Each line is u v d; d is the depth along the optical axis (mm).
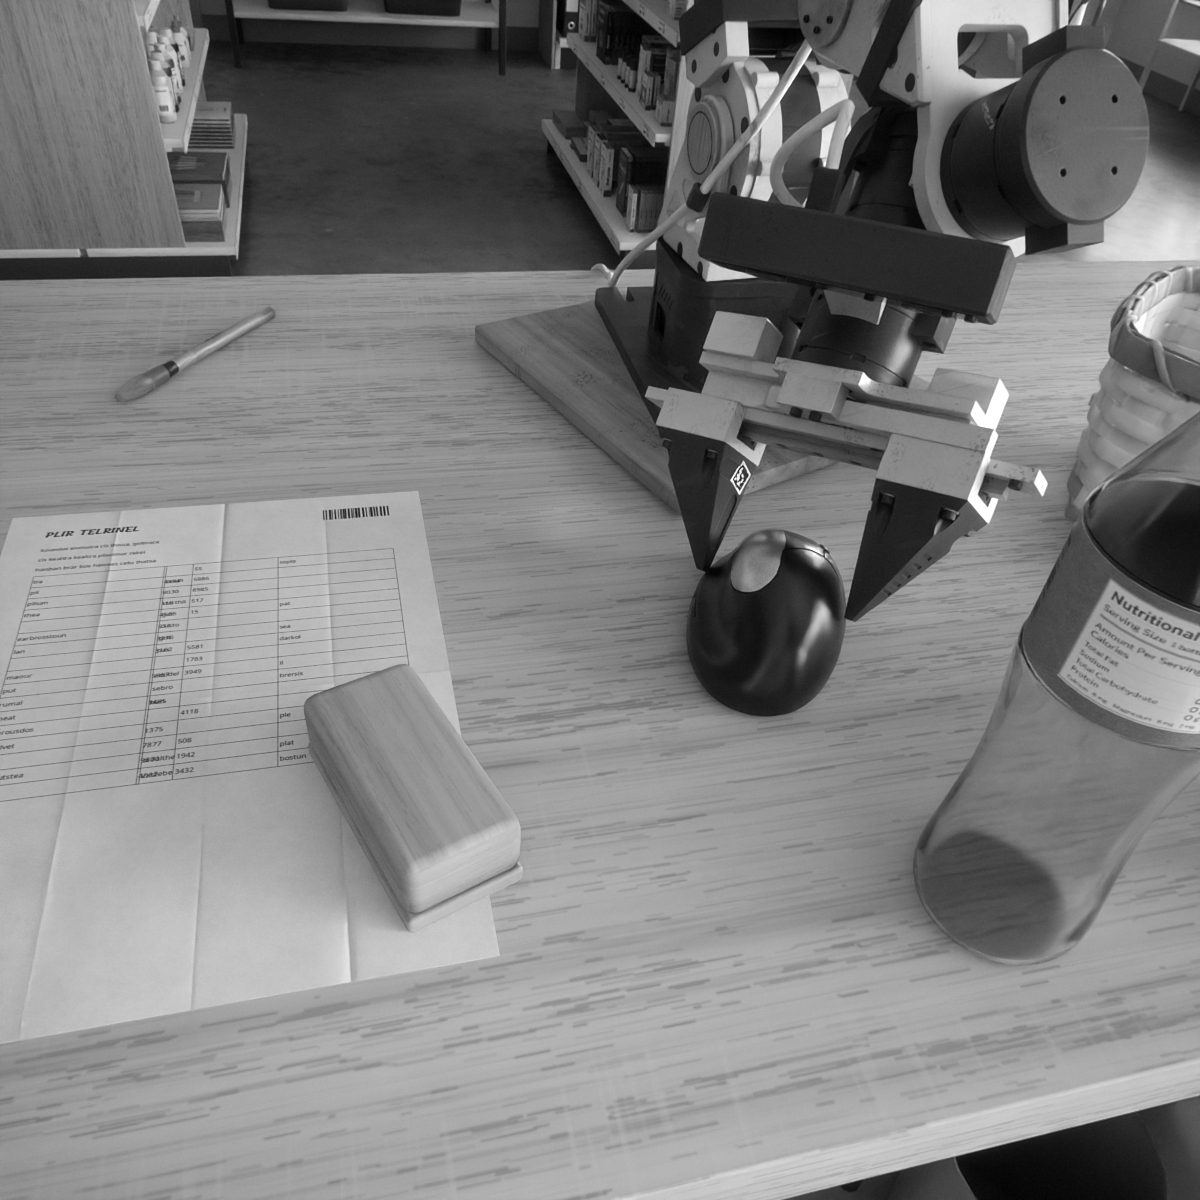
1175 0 5065
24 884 359
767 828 405
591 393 634
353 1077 318
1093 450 540
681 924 369
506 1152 305
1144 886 399
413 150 3938
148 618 466
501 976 348
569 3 4885
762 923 372
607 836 396
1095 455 542
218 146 3404
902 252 382
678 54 3196
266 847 379
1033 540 575
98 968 338
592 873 382
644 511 565
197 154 3070
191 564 498
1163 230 3958
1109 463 536
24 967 336
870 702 464
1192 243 3871
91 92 2485
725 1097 323
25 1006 326
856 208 453
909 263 381
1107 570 264
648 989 349
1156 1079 347
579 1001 343
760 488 587
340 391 636
